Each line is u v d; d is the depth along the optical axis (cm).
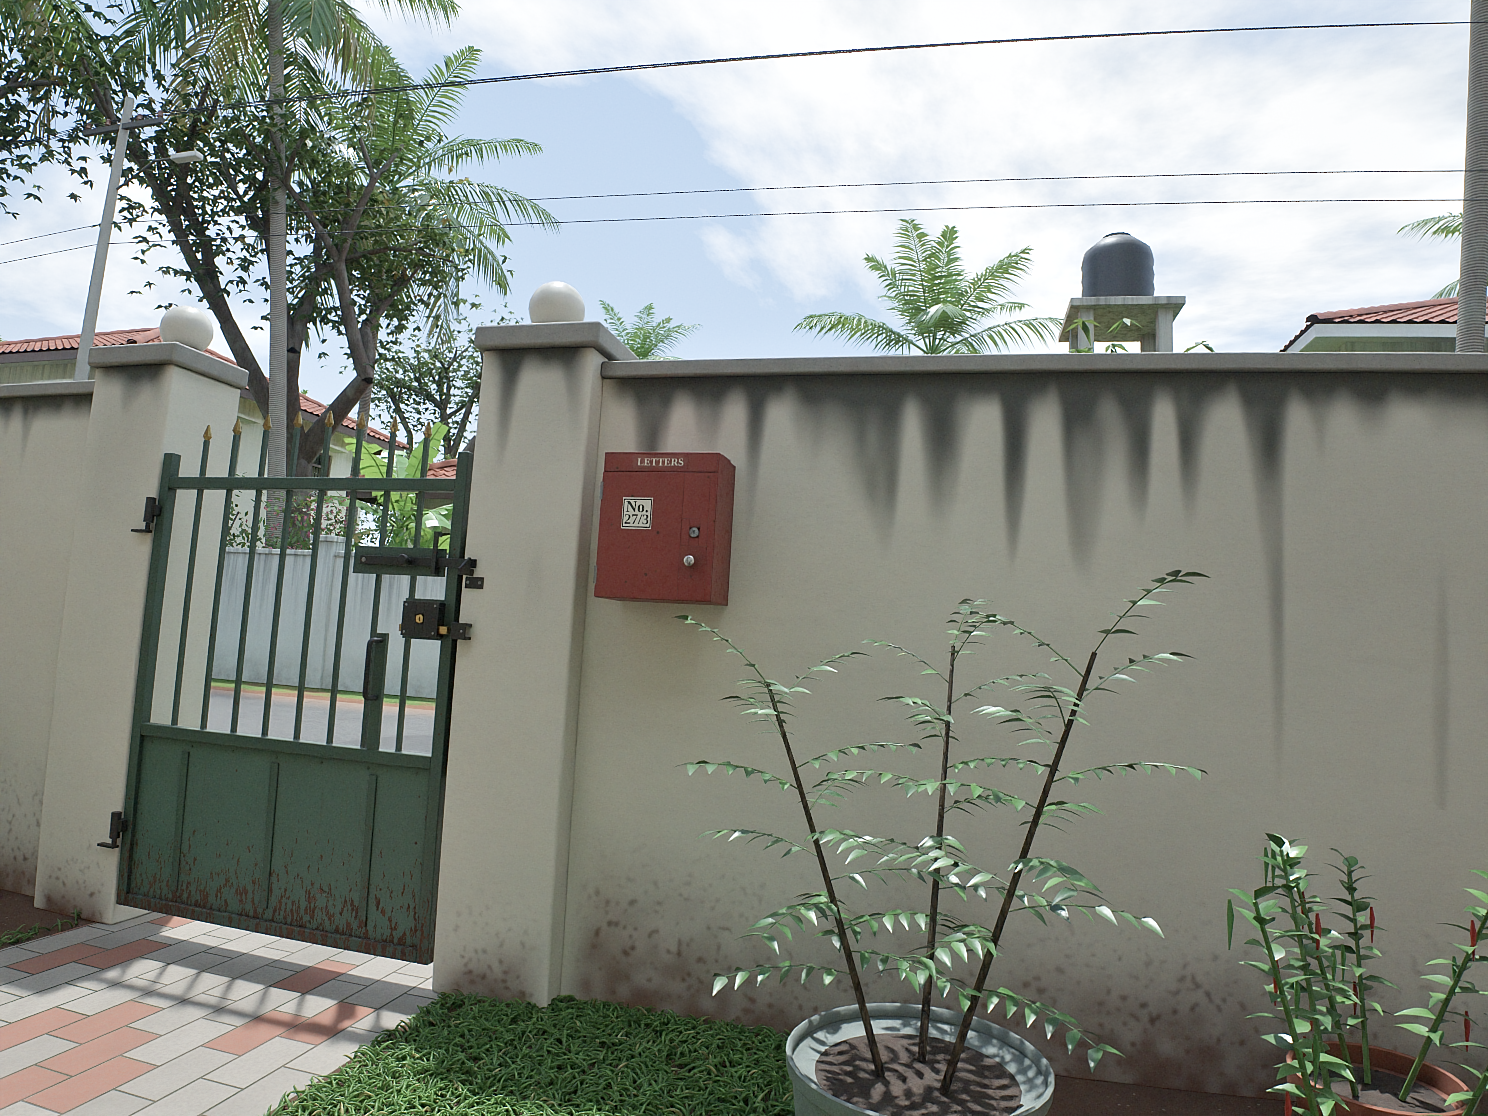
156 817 225.3
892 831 188.9
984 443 194.4
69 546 250.2
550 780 200.2
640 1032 183.7
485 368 216.8
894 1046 138.1
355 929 208.2
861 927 187.8
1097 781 180.8
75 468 253.2
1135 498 185.8
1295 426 180.2
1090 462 188.8
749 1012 190.8
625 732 204.9
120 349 243.0
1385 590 172.6
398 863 207.8
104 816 227.6
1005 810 184.2
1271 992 101.5
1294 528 177.9
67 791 231.5
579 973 200.5
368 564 217.3
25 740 245.8
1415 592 171.2
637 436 213.1
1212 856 174.1
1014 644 187.9
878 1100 120.6
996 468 193.1
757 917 193.0
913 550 195.1
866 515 198.3
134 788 226.5
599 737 206.1
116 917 225.1
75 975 190.2
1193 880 174.3
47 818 232.2
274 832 216.6
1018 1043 135.4
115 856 225.5
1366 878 167.1
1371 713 170.5
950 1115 117.0
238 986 194.1
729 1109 154.0
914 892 186.3
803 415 204.4
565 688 202.1
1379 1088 132.6
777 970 190.5
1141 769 179.2
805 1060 131.3
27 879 239.9
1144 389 187.9
